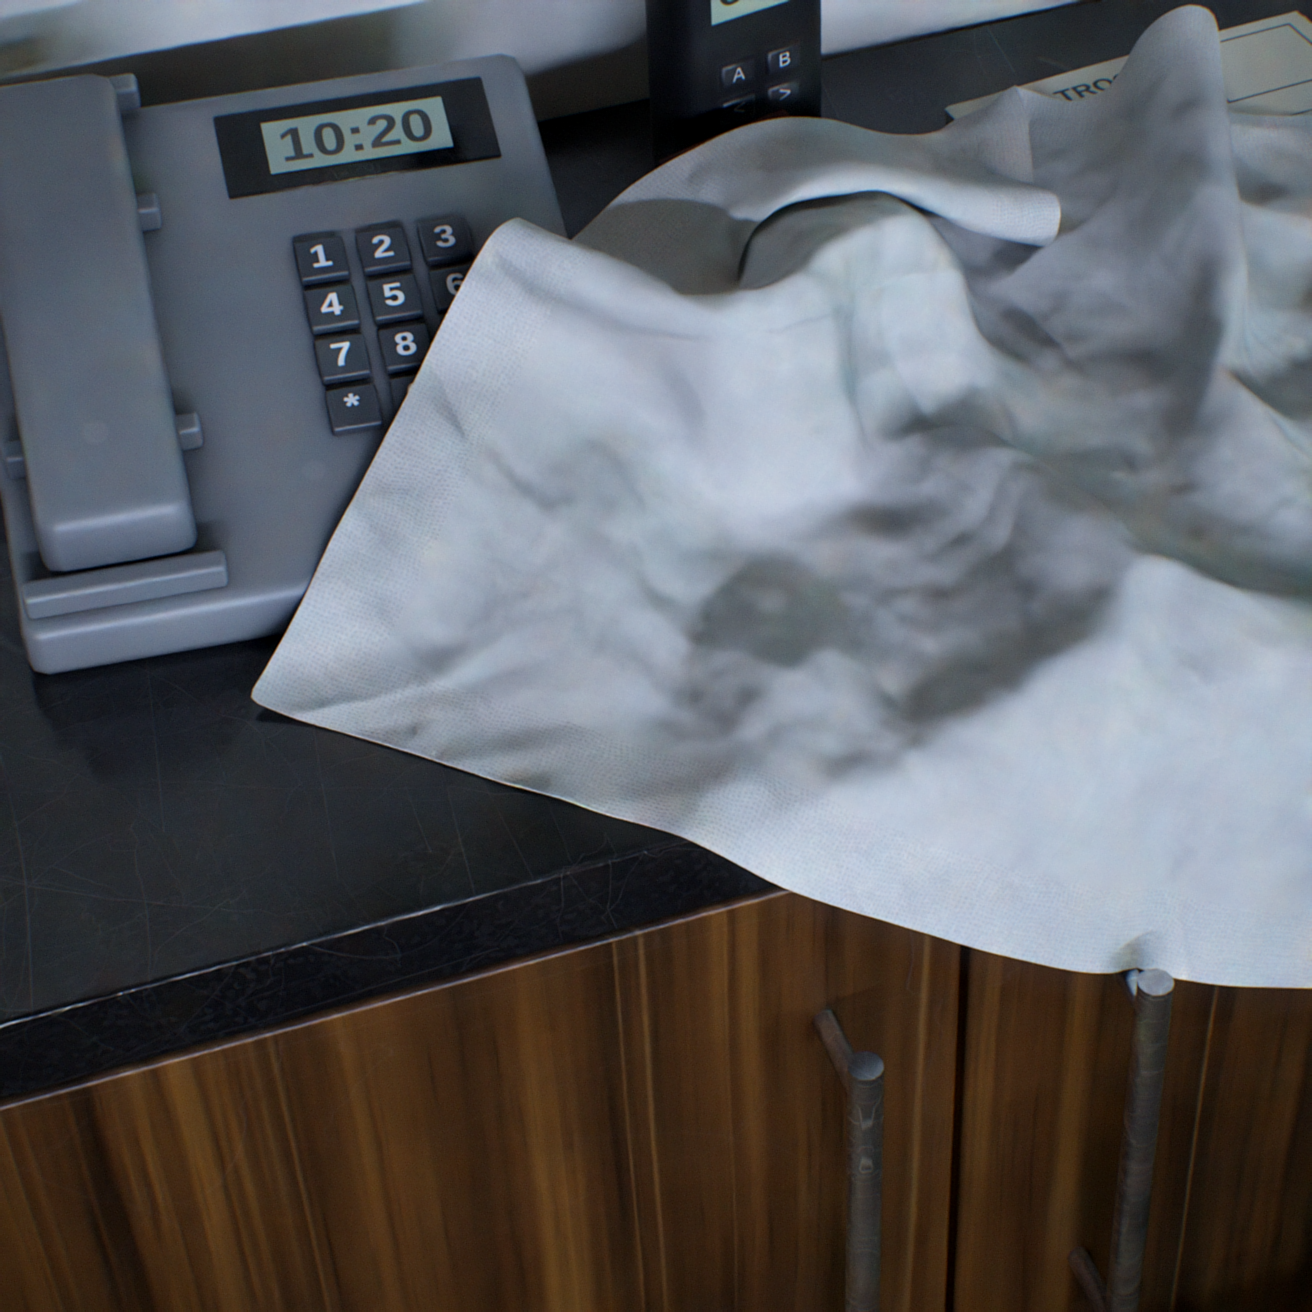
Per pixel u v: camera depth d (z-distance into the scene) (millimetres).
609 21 1131
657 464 958
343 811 879
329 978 855
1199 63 1049
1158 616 903
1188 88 1045
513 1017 894
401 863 863
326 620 922
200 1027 851
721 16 1033
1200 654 899
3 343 968
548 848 866
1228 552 947
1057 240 1057
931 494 972
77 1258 898
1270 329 1025
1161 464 979
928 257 999
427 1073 897
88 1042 840
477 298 954
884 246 980
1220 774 916
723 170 1018
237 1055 866
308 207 1000
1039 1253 1061
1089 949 934
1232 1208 1082
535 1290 980
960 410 997
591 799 878
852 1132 921
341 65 1106
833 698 896
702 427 961
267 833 874
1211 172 1021
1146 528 951
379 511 934
